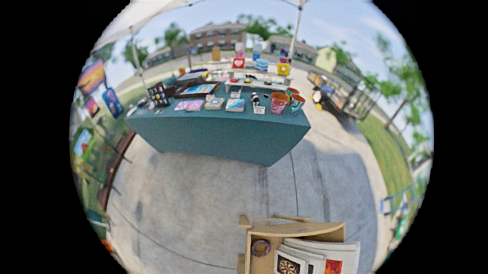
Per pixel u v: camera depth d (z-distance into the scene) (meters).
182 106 0.610
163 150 1.028
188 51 2.598
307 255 0.156
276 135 0.675
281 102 0.538
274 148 0.811
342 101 2.025
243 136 0.699
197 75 0.849
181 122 0.596
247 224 0.349
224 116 0.573
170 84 0.762
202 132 0.680
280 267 0.182
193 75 0.860
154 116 0.543
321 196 0.945
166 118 0.560
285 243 0.293
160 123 0.599
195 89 0.785
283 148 0.806
